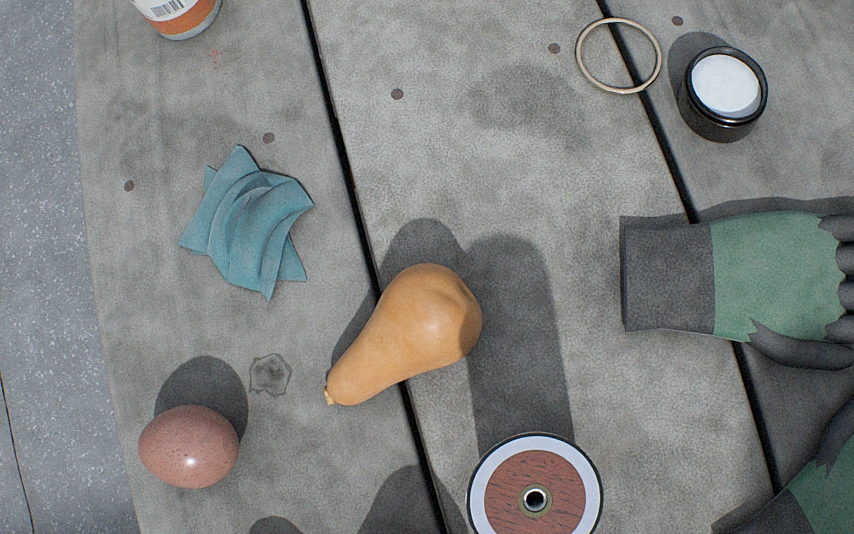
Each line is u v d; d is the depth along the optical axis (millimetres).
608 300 504
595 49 549
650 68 538
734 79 497
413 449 499
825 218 472
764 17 536
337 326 525
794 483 440
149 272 555
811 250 463
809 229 469
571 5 560
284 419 515
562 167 530
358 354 478
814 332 454
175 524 507
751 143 514
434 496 514
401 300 459
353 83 569
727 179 511
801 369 472
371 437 504
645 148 525
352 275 532
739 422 471
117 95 600
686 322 475
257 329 533
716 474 465
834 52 521
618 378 491
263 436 514
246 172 553
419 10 577
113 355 544
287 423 514
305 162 558
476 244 526
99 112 599
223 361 531
